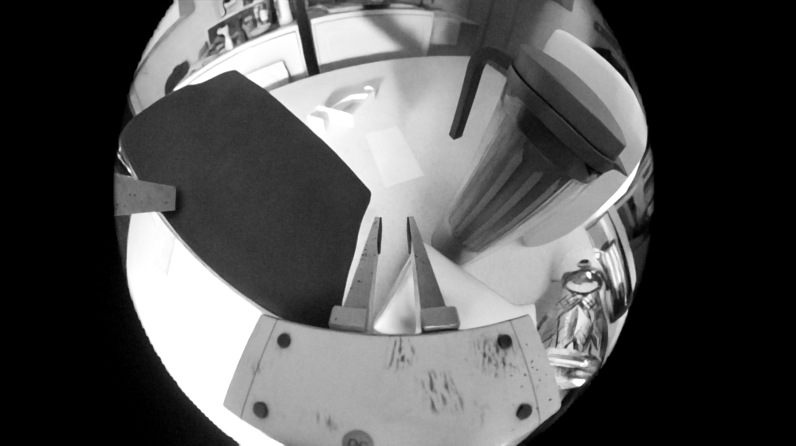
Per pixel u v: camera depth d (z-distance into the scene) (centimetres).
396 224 30.7
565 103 5.3
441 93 53.3
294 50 63.6
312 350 5.5
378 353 5.5
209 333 17.9
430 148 40.0
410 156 38.4
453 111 48.3
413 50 91.9
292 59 66.3
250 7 67.6
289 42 59.9
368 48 82.6
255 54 56.1
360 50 81.9
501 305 15.6
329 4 81.3
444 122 45.3
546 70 5.6
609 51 39.5
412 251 13.2
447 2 129.1
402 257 27.8
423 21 79.2
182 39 56.9
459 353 5.2
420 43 89.5
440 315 7.6
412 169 36.6
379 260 27.5
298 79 74.8
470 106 16.5
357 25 71.2
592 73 8.9
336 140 40.9
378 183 34.9
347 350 5.6
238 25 46.2
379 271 26.6
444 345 5.6
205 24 64.1
